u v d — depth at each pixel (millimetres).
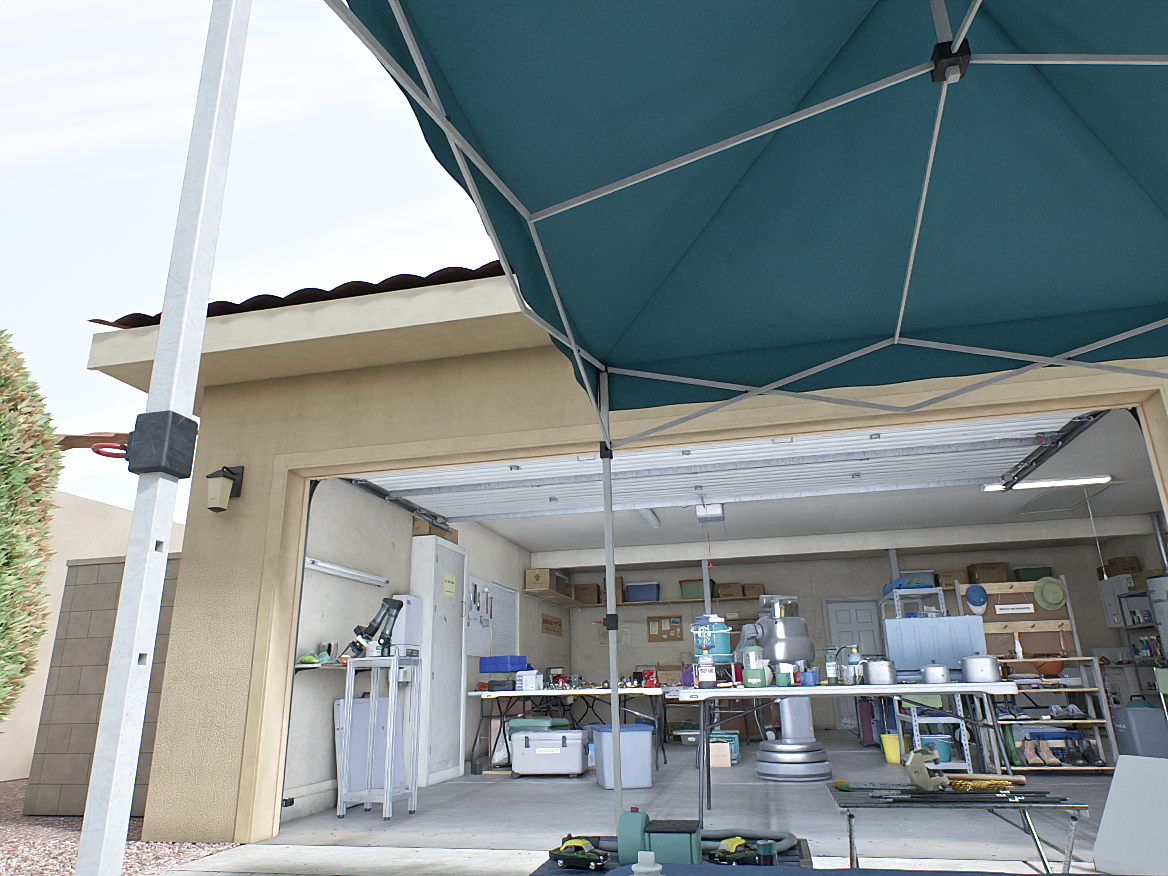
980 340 2916
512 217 2123
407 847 3971
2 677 3059
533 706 11123
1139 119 2245
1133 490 8637
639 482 5947
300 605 4838
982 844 3653
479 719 8988
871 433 4819
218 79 842
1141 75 2096
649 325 3065
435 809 5125
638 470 5587
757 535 10753
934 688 4132
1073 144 2421
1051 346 2853
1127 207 2557
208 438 4964
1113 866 3046
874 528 10457
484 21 1604
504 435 4483
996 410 4007
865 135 2411
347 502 5947
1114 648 11268
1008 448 5285
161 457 701
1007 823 4155
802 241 2704
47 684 5598
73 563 5851
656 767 7098
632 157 2151
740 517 9549
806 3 1979
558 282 2567
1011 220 2583
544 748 6761
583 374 2674
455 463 4711
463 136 1775
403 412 4691
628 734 5997
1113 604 11181
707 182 2444
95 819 617
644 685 7492
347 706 5060
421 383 4724
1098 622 11885
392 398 4739
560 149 2014
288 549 4682
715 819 4494
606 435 3001
